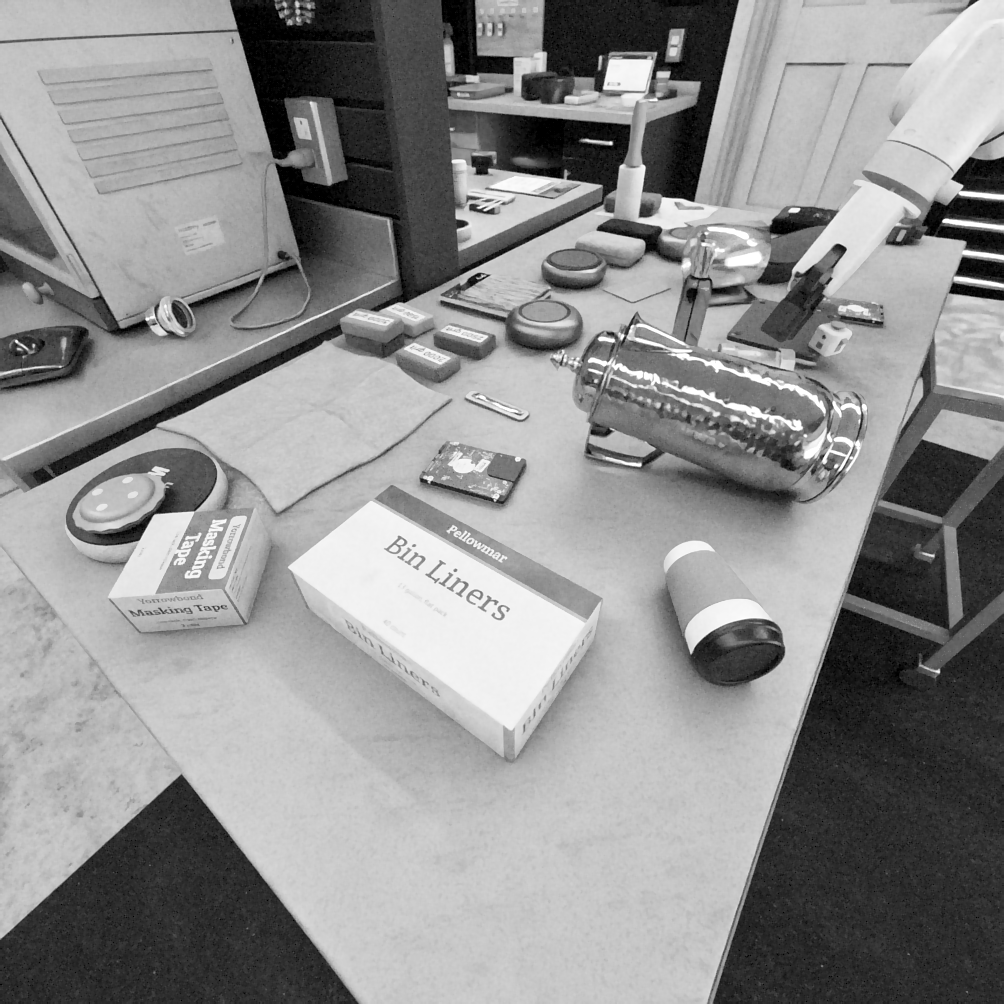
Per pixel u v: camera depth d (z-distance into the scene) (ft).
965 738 3.939
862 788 3.706
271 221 2.974
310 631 1.427
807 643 1.364
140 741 4.088
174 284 2.707
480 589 1.293
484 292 2.896
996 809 3.605
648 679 1.304
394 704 1.272
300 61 2.679
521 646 1.176
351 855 1.050
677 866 1.023
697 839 1.055
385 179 2.765
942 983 2.994
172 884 3.409
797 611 1.435
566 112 7.767
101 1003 3.023
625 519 1.705
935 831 3.516
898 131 1.731
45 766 3.980
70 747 4.075
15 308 2.912
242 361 2.508
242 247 2.904
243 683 1.324
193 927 3.249
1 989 3.078
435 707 1.264
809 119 8.117
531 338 2.477
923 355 2.414
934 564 5.117
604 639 1.389
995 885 3.308
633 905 0.981
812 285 1.827
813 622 1.408
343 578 1.328
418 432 2.079
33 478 3.244
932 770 3.784
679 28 8.070
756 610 1.207
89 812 3.742
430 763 1.173
